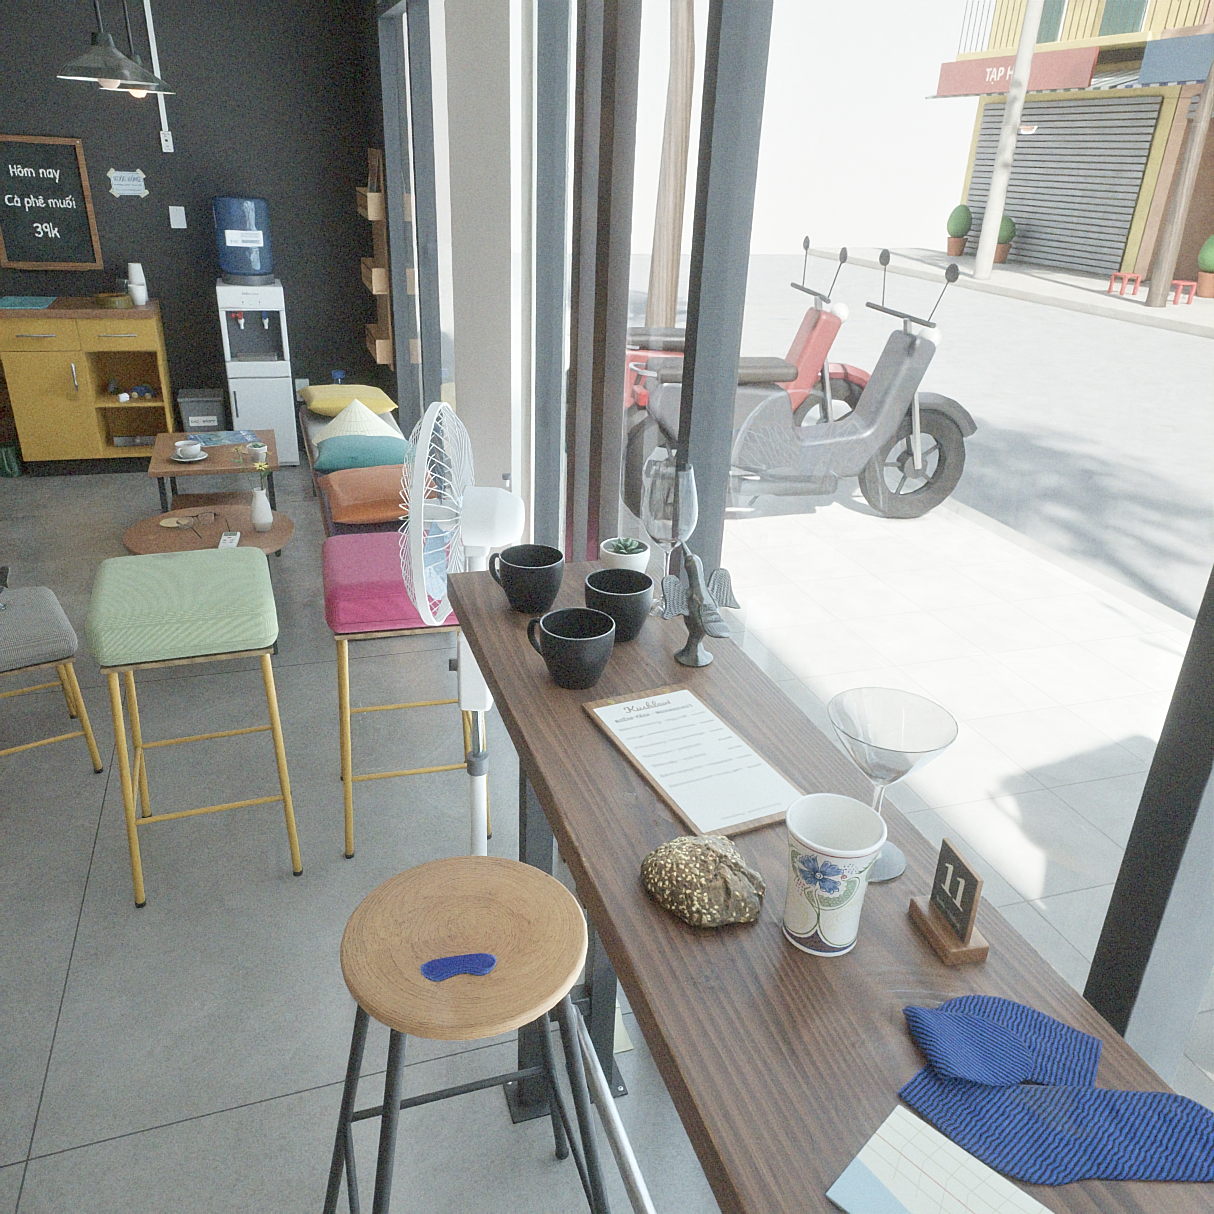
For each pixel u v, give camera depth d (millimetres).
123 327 5087
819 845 928
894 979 880
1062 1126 754
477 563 2002
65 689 3083
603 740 1211
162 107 5101
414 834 2715
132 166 5173
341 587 2330
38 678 3405
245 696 3344
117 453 5343
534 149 2380
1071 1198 706
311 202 5484
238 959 2290
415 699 3366
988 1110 762
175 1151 1866
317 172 5436
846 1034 824
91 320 5032
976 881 872
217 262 5460
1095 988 929
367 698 3360
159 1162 1846
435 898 1391
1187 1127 759
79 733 2862
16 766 2941
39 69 4910
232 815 2764
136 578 2308
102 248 5274
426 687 3442
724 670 1387
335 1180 1689
